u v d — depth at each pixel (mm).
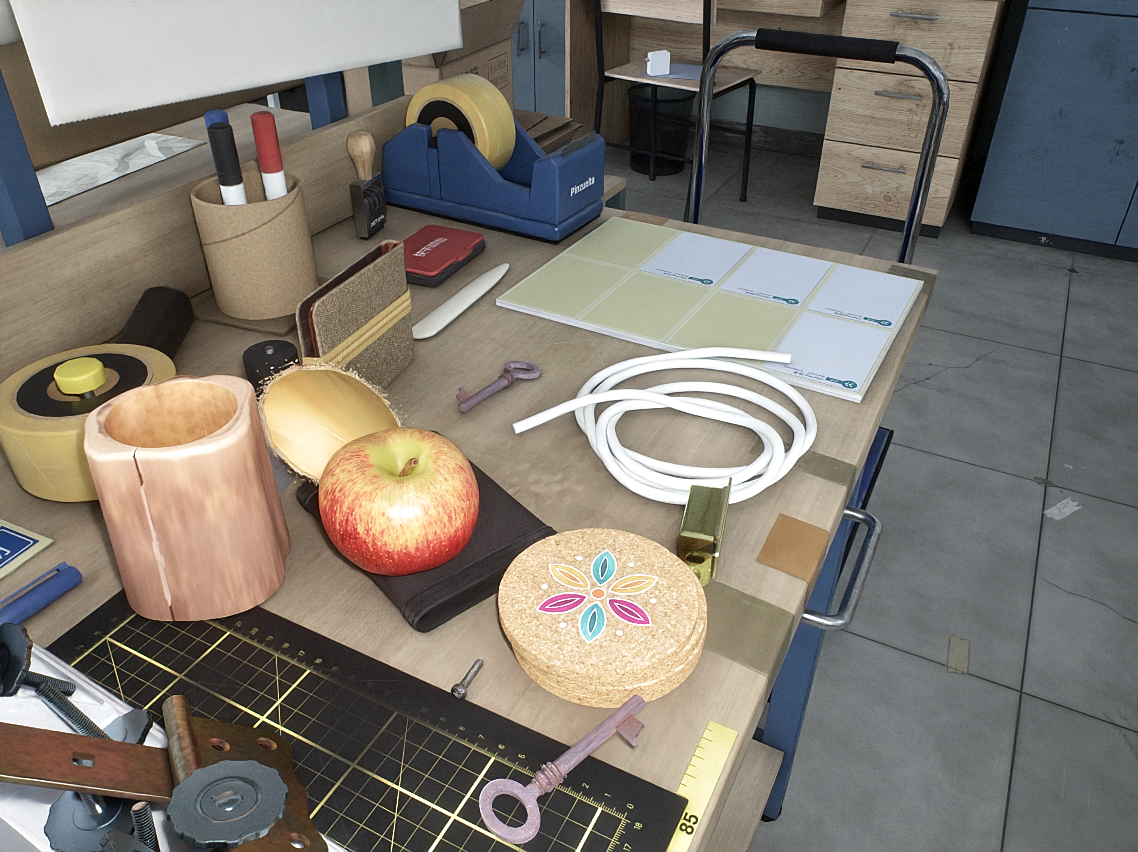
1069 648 1465
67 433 472
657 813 351
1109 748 1306
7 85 721
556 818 349
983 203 2828
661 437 570
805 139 3573
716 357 644
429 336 673
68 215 884
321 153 821
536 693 403
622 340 676
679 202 3166
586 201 845
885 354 655
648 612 409
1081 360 2254
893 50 1337
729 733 385
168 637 425
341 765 368
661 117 3193
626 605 412
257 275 672
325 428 495
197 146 1071
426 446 439
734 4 2772
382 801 355
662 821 348
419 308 718
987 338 2345
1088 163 2636
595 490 525
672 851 341
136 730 350
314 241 831
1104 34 2459
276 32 546
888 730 1332
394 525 411
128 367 526
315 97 831
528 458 550
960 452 1921
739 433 574
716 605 448
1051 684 1404
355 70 1375
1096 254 2795
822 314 700
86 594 452
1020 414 2045
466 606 445
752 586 460
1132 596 1564
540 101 3530
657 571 431
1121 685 1402
